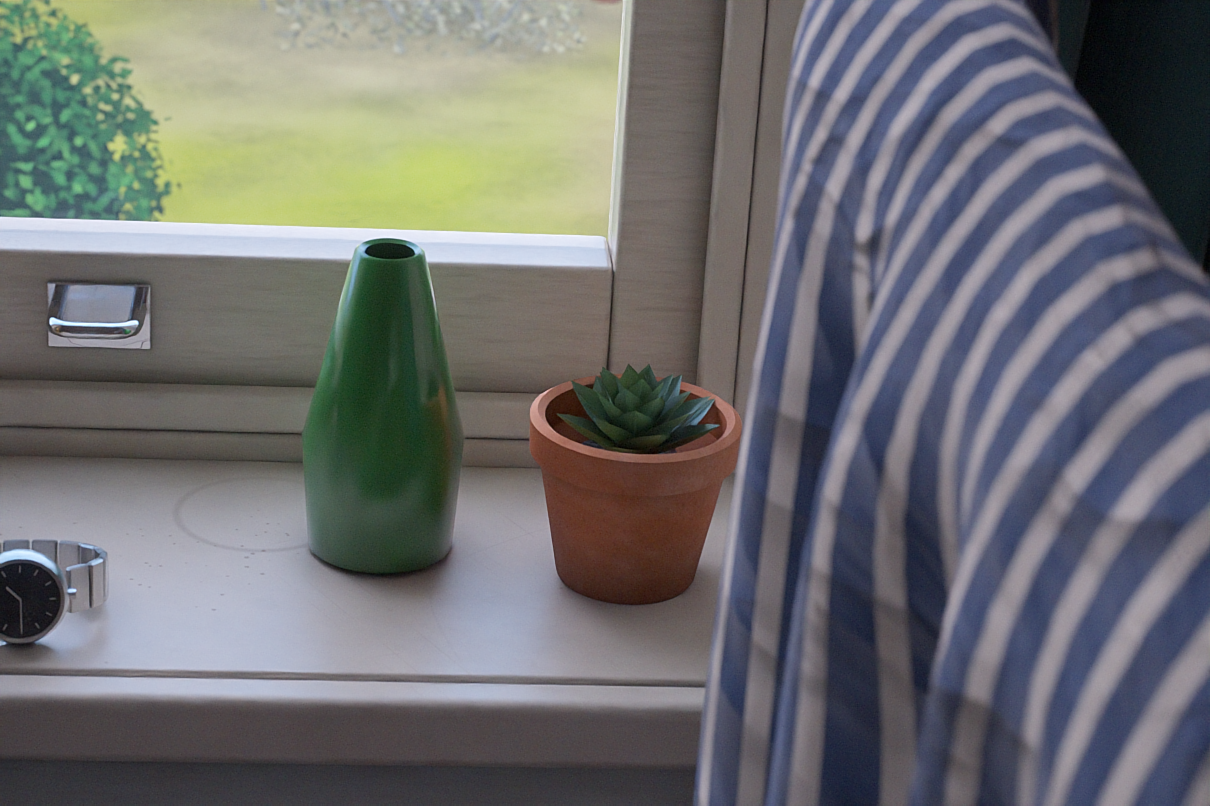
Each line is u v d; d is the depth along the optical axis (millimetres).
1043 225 525
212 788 1123
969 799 481
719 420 1185
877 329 577
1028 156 551
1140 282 486
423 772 1127
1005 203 544
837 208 639
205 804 1126
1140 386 460
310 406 1179
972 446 511
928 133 598
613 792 1137
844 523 572
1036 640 457
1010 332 510
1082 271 500
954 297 544
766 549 680
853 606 576
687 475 1140
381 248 1167
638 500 1144
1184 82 901
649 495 1139
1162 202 915
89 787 1119
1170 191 911
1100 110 946
